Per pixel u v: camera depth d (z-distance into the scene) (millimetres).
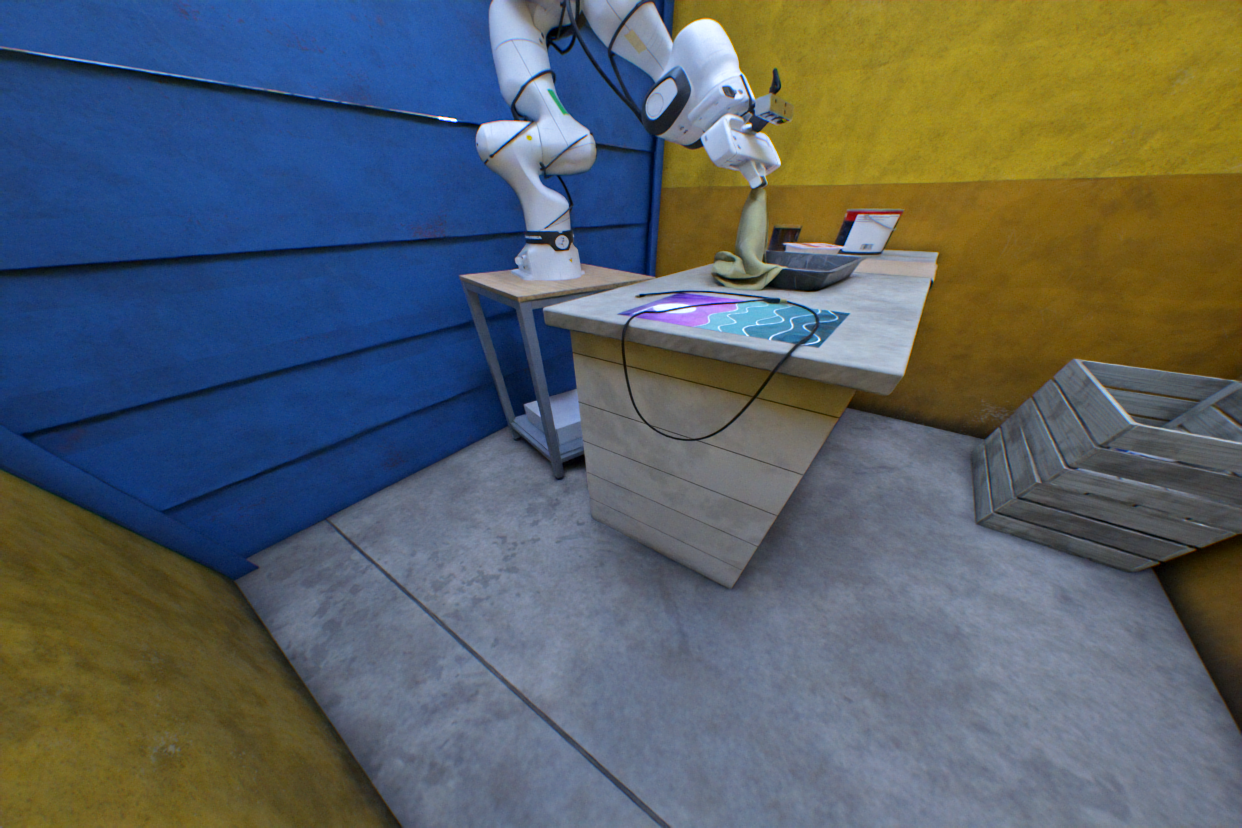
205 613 699
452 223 1017
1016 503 1017
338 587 949
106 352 660
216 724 471
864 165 1205
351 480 1163
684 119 660
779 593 927
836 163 1239
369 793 593
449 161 941
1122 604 897
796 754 657
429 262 1026
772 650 810
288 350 867
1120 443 810
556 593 931
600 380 690
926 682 754
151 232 633
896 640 827
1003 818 588
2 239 534
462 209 1021
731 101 578
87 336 636
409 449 1280
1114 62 863
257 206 716
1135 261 1028
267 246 753
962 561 1006
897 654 801
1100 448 835
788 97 1202
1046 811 594
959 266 1233
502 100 964
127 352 679
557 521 1141
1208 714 705
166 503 829
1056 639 827
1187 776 629
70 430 674
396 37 753
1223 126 841
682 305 615
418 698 735
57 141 533
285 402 918
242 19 601
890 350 427
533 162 775
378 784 626
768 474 604
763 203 665
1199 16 781
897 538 1076
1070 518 966
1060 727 689
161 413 756
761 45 1161
